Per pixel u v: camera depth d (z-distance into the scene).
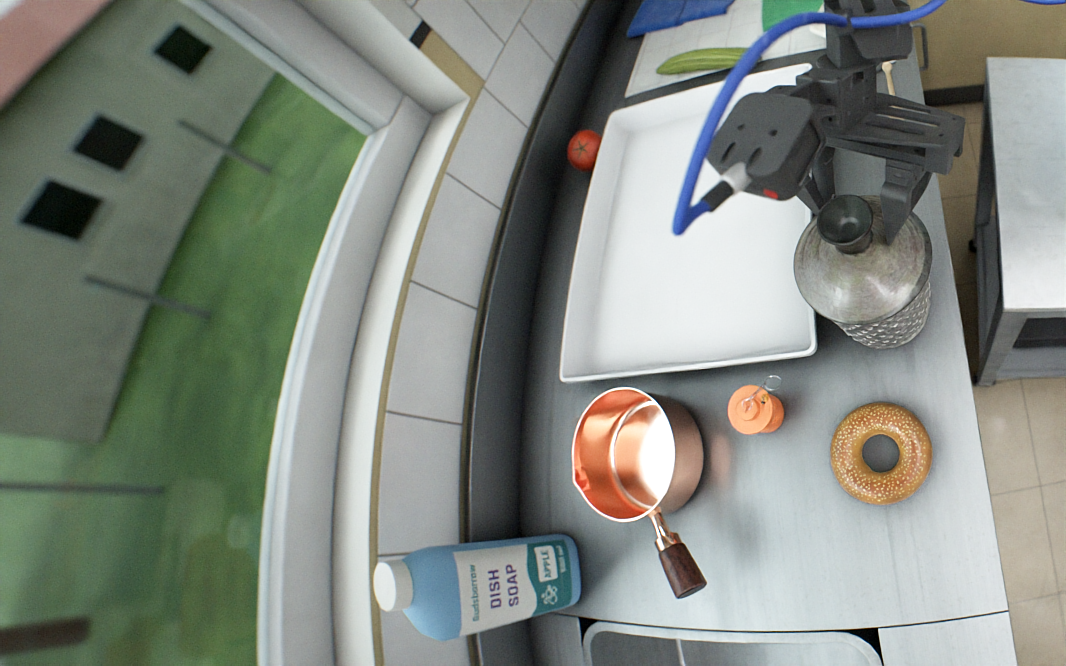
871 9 0.231
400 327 0.301
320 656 0.143
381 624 0.189
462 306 0.394
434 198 0.360
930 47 1.462
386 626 0.193
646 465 0.437
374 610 0.189
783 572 0.402
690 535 0.412
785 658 0.512
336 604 0.178
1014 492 1.241
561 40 0.588
